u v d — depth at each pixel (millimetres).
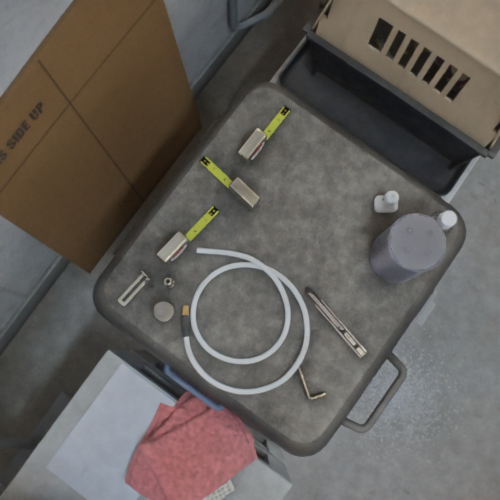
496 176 1799
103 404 1245
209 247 1085
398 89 1188
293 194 1099
